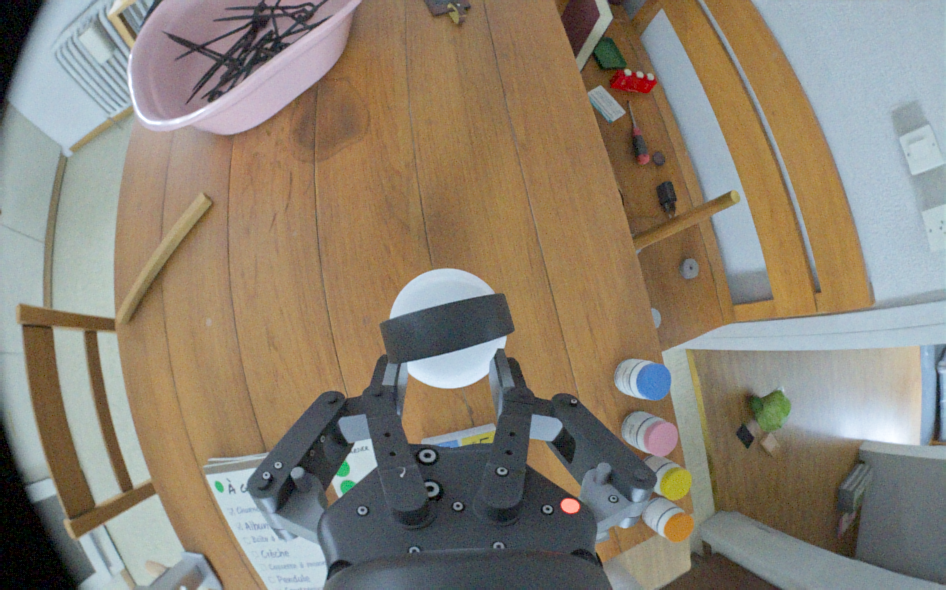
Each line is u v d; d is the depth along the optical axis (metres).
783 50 0.601
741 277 0.906
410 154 0.392
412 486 0.077
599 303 0.441
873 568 0.556
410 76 0.408
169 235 0.240
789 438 1.499
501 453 0.099
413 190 0.387
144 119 0.159
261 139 0.323
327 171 0.353
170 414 0.216
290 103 0.343
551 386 0.401
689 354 1.352
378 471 0.080
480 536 0.073
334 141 0.360
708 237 0.902
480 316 0.117
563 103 0.480
